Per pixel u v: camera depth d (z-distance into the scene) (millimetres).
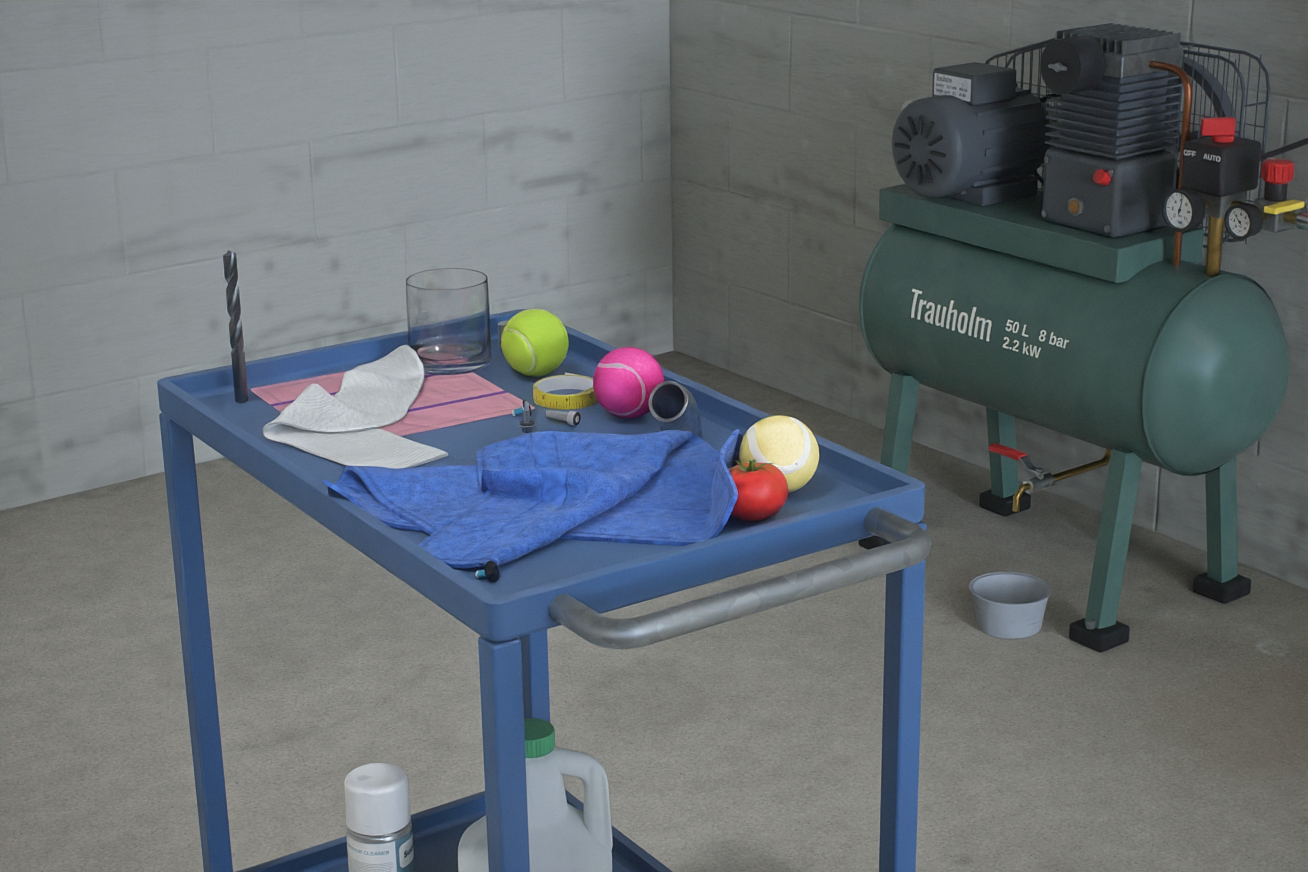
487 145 4446
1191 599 3542
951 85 3507
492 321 2253
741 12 4440
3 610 3573
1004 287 3427
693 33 4585
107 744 3114
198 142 4052
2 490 3997
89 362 4035
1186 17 3517
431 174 4381
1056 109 3340
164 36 3955
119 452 4122
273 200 4179
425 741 3108
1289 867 2745
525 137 4497
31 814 2924
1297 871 2736
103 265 4001
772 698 3222
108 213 3980
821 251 4397
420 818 2379
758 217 4539
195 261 4113
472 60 4368
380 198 4324
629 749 3075
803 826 2862
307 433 1964
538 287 4620
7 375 3944
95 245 3981
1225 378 3181
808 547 1709
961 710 3175
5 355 3931
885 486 1800
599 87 4578
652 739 3103
